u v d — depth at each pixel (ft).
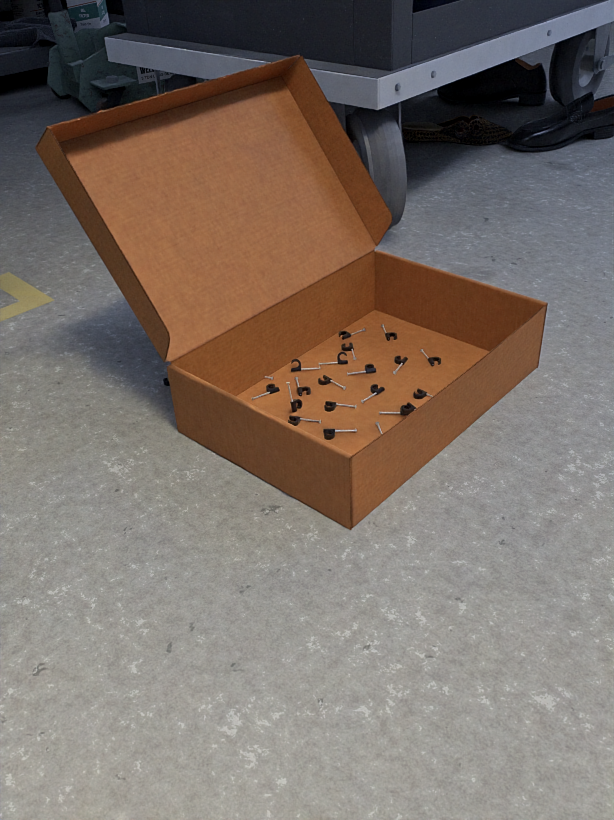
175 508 2.814
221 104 3.426
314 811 1.904
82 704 2.175
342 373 3.474
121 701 2.177
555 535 2.620
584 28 5.422
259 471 2.898
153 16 5.103
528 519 2.687
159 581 2.533
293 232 3.490
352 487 2.578
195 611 2.425
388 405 3.260
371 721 2.093
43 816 1.924
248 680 2.214
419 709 2.115
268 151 3.516
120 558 2.624
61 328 3.945
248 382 3.396
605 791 1.911
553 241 4.528
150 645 2.328
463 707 2.114
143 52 5.083
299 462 2.693
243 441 2.875
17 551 2.673
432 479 2.879
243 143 3.445
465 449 3.013
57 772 2.015
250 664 2.257
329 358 3.581
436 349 3.604
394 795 1.927
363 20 4.062
